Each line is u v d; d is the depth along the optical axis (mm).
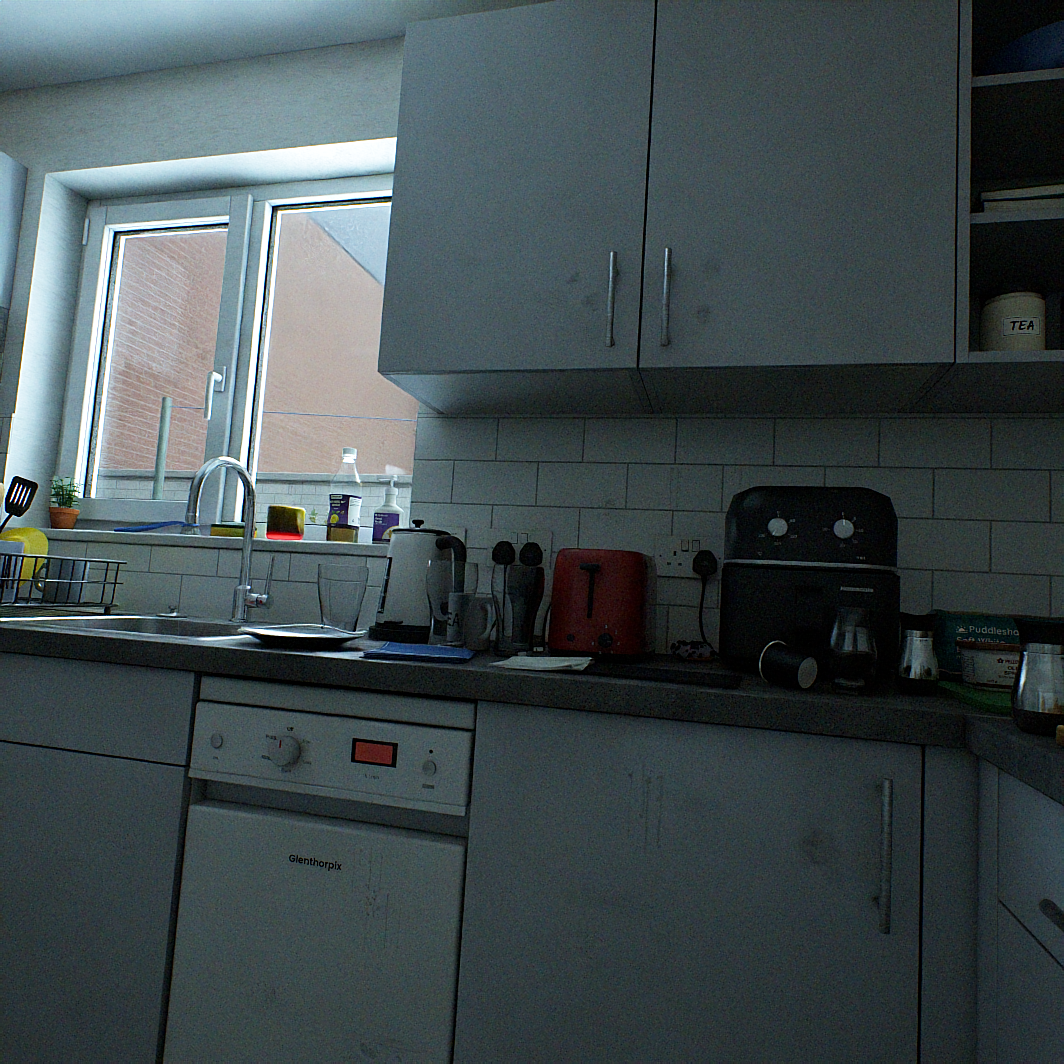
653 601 1354
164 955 1078
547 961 944
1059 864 641
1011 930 737
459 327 1368
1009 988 736
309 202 2055
